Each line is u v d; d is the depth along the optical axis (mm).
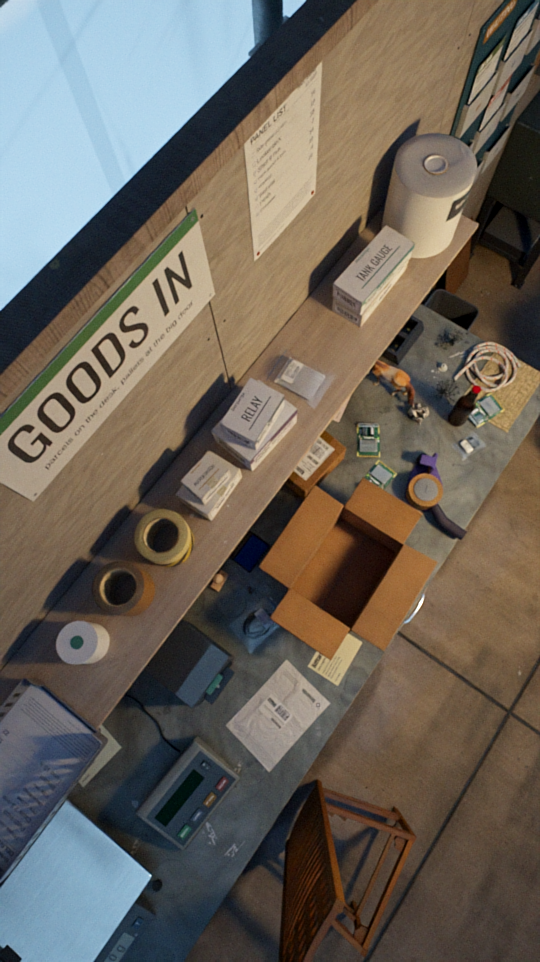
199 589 1316
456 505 1896
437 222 1440
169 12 1140
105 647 1261
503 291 3171
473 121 1877
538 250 2897
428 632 2644
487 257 3238
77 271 771
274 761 1678
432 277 1550
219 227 979
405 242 1454
